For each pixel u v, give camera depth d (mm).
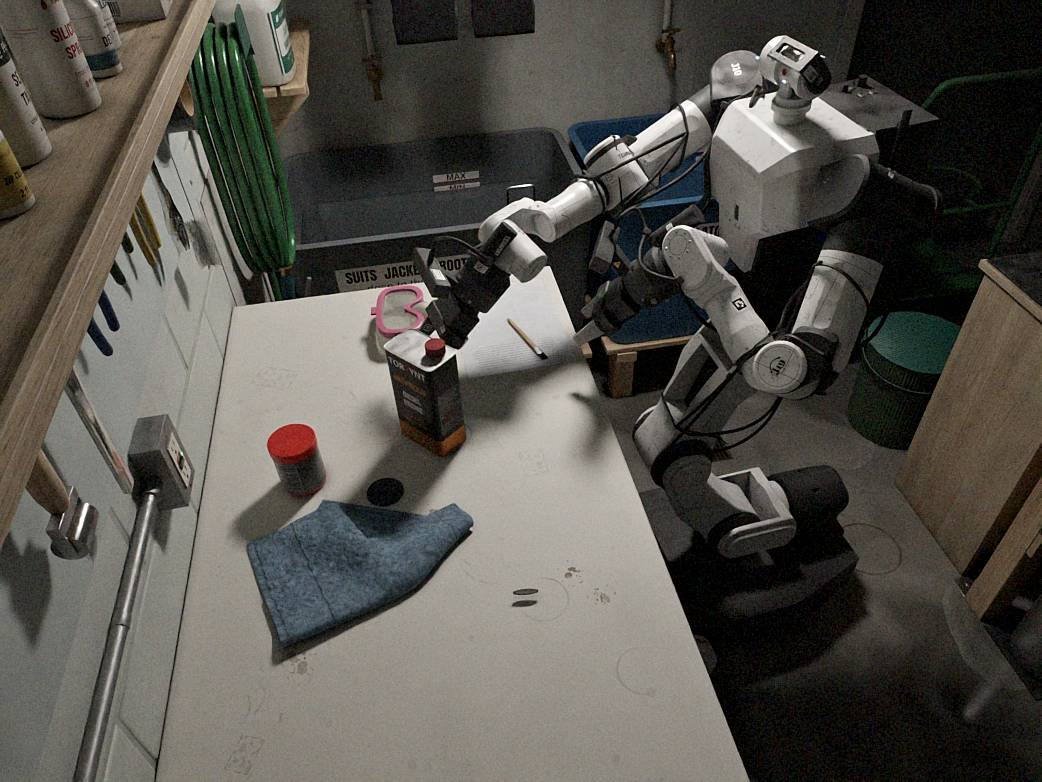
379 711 979
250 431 1367
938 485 2187
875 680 1934
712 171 1383
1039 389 1769
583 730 952
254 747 951
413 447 1324
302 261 2134
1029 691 1897
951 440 2102
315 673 1021
